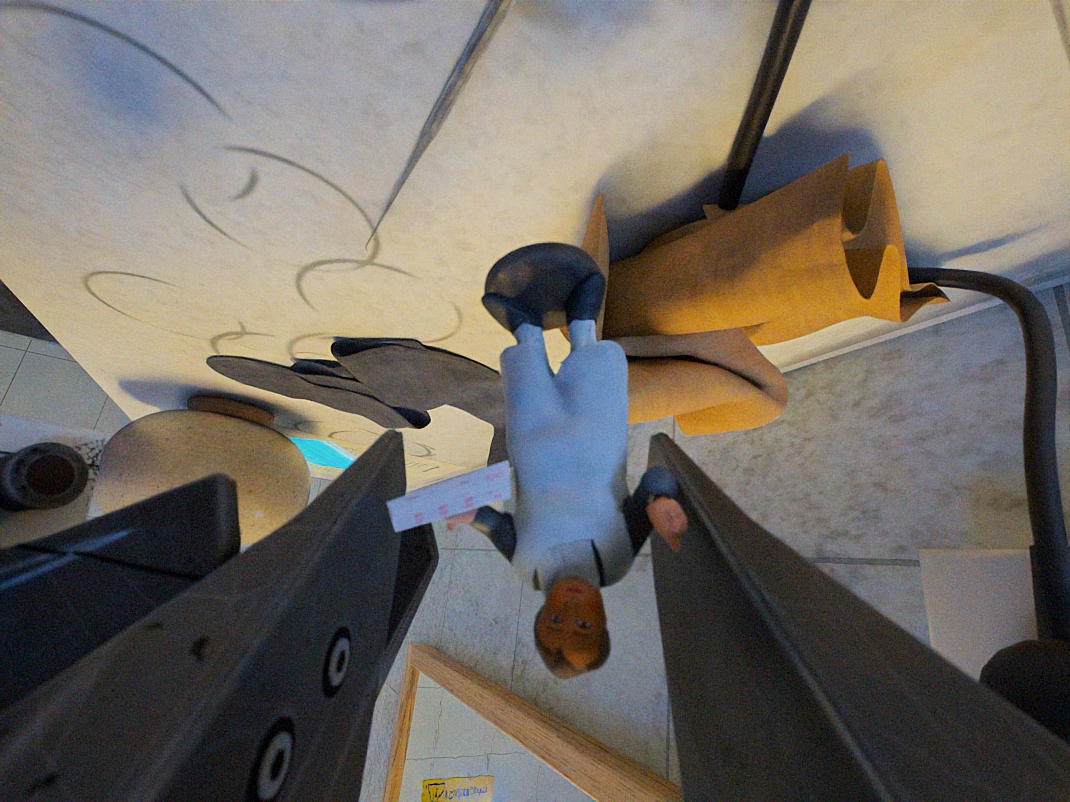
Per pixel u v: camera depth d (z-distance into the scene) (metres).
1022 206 0.153
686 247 0.157
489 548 0.568
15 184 0.196
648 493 0.074
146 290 0.270
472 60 0.123
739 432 0.301
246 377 0.382
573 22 0.117
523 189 0.169
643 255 0.176
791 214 0.125
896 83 0.122
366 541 0.074
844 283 0.116
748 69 0.123
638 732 0.312
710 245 0.146
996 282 0.163
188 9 0.123
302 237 0.209
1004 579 0.153
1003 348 0.198
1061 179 0.143
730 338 0.187
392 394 0.345
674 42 0.119
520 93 0.135
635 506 0.077
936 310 0.209
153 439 0.394
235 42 0.130
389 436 0.088
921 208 0.158
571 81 0.131
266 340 0.318
